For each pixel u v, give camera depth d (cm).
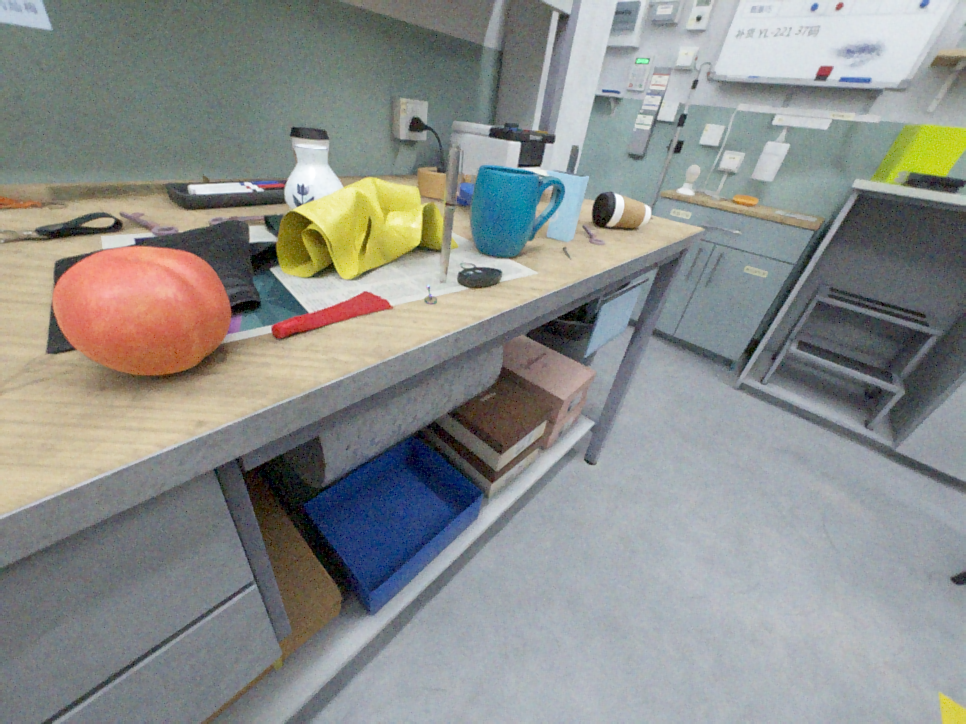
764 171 164.9
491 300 40.8
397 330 33.2
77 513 18.6
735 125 184.1
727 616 93.3
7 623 19.5
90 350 21.2
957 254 150.9
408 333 33.0
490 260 51.7
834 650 89.6
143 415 21.9
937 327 146.2
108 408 22.0
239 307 33.0
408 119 94.3
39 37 52.5
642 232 77.1
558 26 91.7
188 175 70.7
